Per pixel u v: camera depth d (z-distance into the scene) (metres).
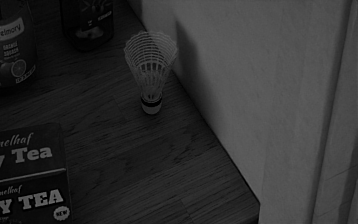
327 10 0.509
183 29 0.811
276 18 0.607
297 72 0.563
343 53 0.527
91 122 0.807
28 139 0.674
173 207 0.724
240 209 0.724
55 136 0.678
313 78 0.548
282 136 0.613
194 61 0.804
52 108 0.822
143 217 0.715
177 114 0.819
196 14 0.766
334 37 0.515
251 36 0.658
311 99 0.559
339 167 0.600
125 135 0.794
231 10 0.684
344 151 0.591
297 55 0.556
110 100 0.833
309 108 0.565
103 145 0.783
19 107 0.822
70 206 0.674
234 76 0.714
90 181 0.746
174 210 0.721
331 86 0.543
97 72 0.867
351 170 0.613
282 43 0.573
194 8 0.767
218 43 0.731
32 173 0.645
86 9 0.854
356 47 0.523
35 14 0.947
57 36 0.915
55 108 0.822
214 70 0.757
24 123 0.804
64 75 0.863
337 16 0.504
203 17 0.750
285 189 0.632
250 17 0.651
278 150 0.626
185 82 0.846
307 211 0.623
